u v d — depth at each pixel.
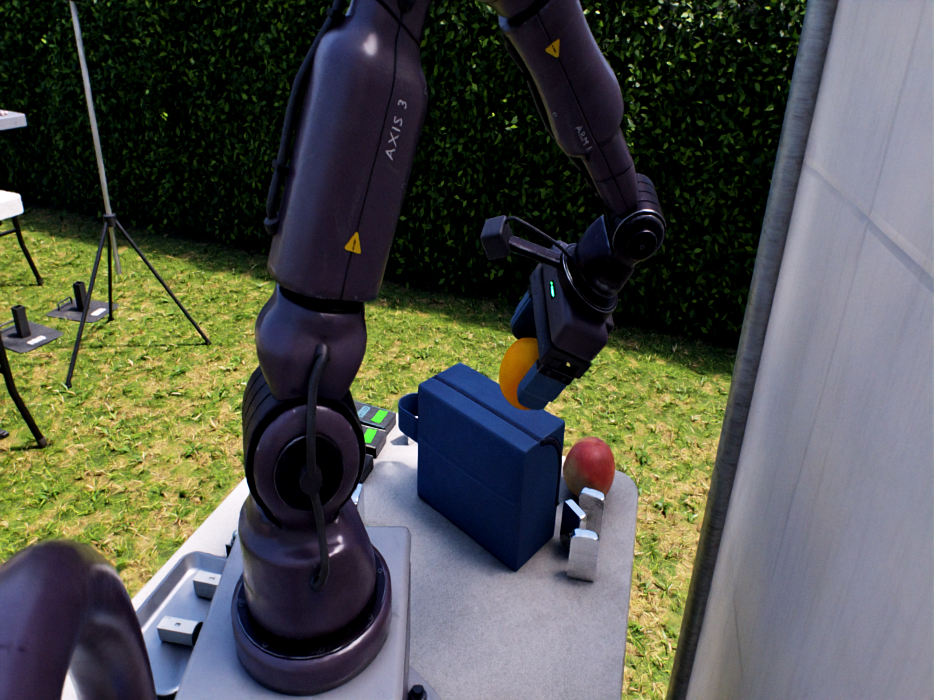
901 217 0.486
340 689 0.457
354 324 0.409
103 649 0.210
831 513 0.548
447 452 0.861
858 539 0.486
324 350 0.394
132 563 1.873
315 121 0.361
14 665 0.128
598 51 0.453
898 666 0.397
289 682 0.445
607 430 2.641
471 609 0.776
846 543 0.508
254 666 0.450
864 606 0.459
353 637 0.460
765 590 0.732
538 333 0.627
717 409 2.810
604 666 0.719
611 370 3.078
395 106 0.368
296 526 0.429
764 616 0.720
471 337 3.284
